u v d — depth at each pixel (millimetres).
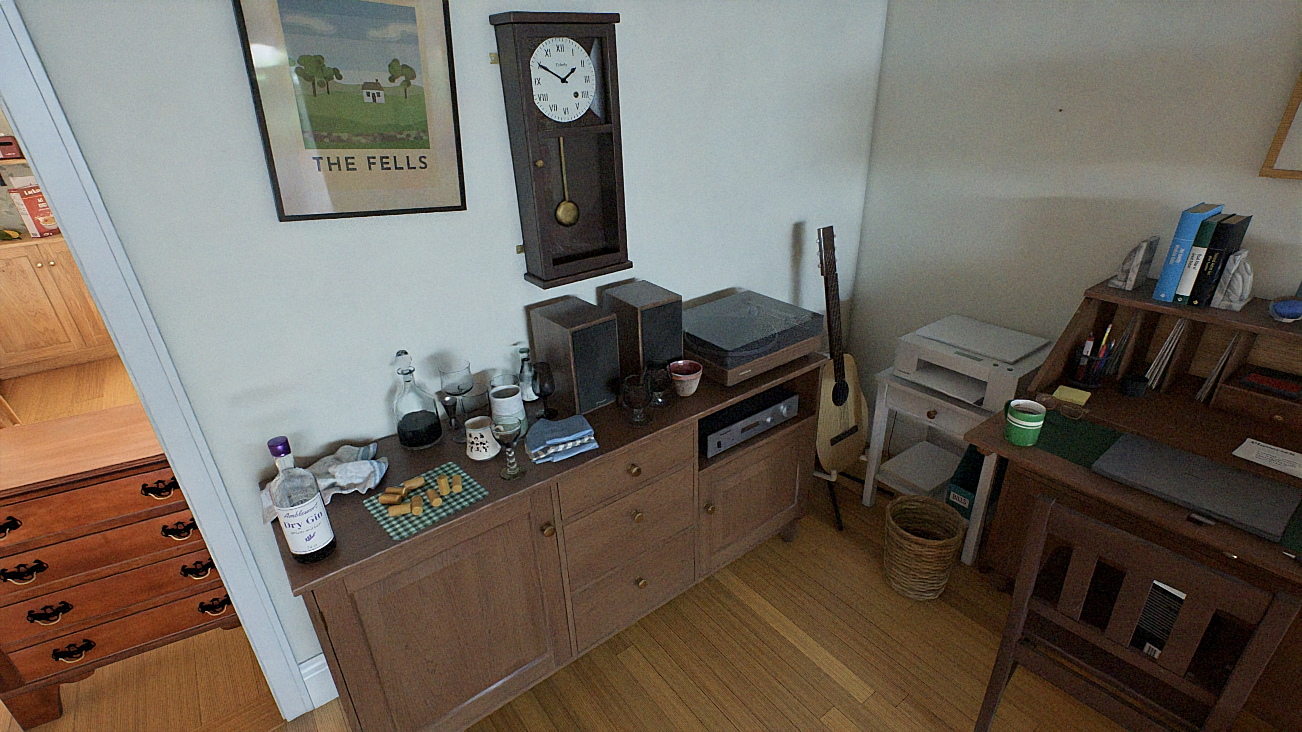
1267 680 1585
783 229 2405
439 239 1620
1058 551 1682
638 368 1860
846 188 2552
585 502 1617
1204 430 1633
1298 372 1723
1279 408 1622
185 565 1851
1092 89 1919
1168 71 1773
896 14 2321
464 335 1751
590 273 1790
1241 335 1637
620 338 1901
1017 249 2218
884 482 2467
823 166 2423
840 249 2665
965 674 1871
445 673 1526
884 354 2794
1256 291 1761
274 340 1468
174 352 1361
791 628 2035
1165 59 1771
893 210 2555
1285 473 1465
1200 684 1194
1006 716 1753
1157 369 1817
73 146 1154
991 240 2280
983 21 2100
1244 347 1715
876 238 2655
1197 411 1717
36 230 3858
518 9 1551
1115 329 2028
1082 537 1222
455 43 1490
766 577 2237
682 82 1908
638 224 1984
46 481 1619
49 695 1825
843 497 2627
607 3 1683
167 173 1257
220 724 1813
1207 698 1188
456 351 1753
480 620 1537
